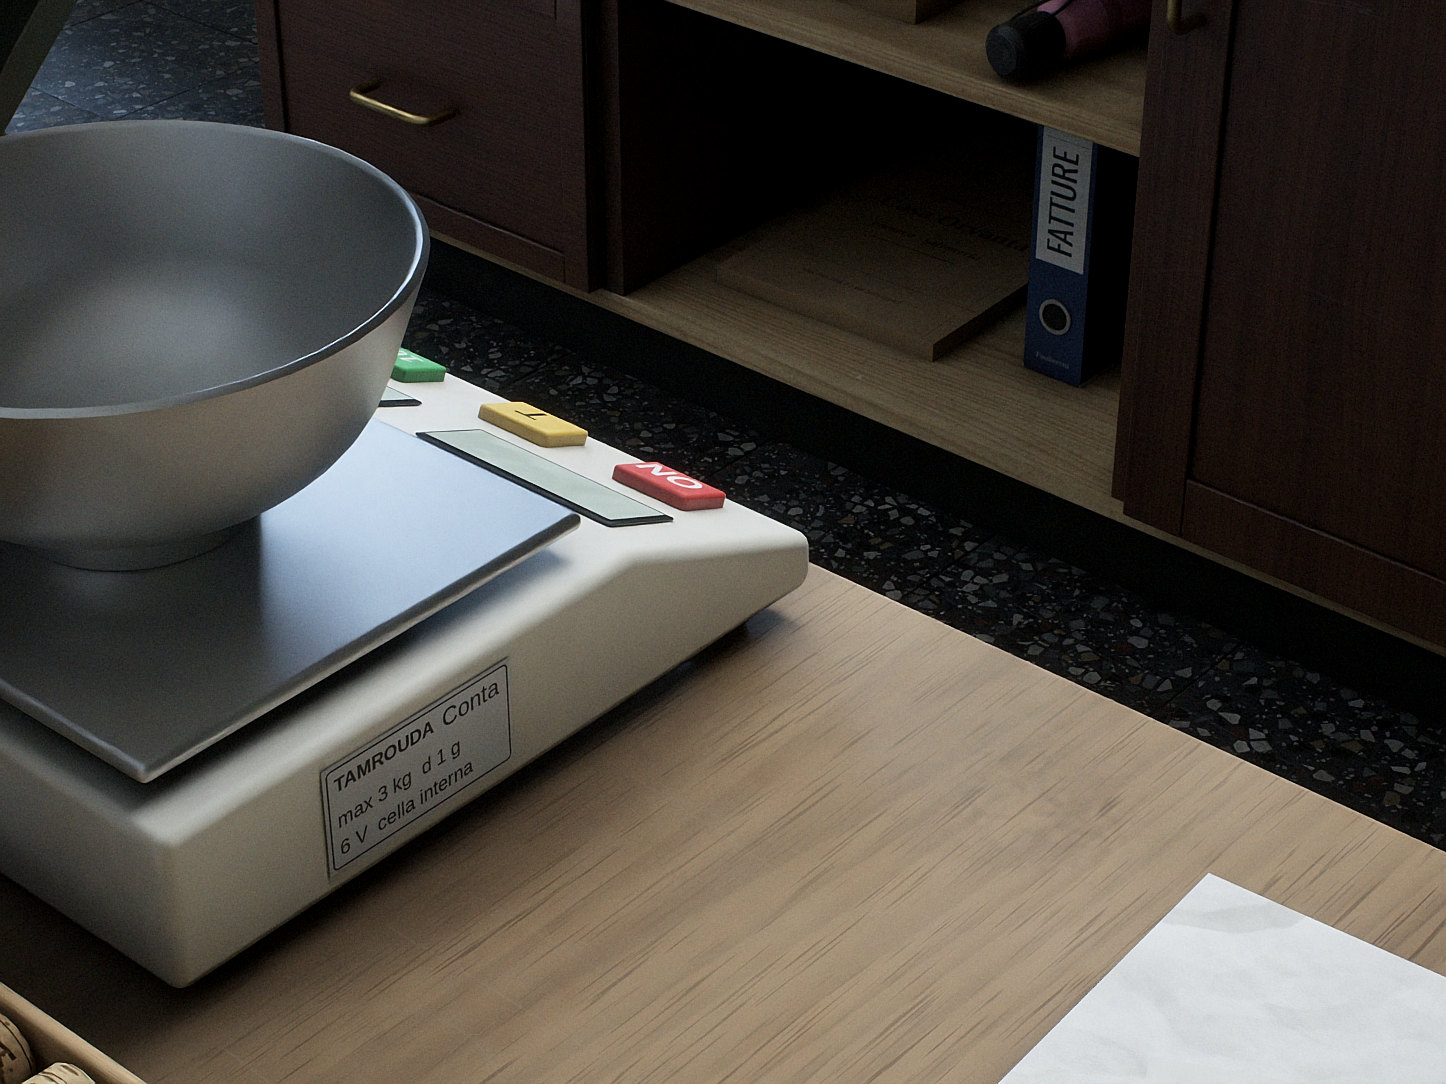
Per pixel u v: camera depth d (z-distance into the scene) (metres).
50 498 0.630
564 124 2.562
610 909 0.678
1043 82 2.274
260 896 0.647
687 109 2.611
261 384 0.622
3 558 0.689
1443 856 0.695
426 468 0.724
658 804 0.712
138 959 0.644
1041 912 0.677
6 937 0.669
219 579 0.681
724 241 2.724
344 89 2.753
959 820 0.706
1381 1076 0.630
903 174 2.811
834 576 0.798
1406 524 2.142
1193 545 2.308
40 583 0.680
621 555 0.712
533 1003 0.650
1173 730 0.738
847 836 0.701
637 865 0.692
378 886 0.685
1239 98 2.084
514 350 2.781
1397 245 2.047
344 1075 0.631
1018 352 2.549
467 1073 0.631
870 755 0.729
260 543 0.694
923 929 0.672
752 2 2.412
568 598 0.698
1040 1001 0.651
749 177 2.719
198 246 0.739
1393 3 1.969
